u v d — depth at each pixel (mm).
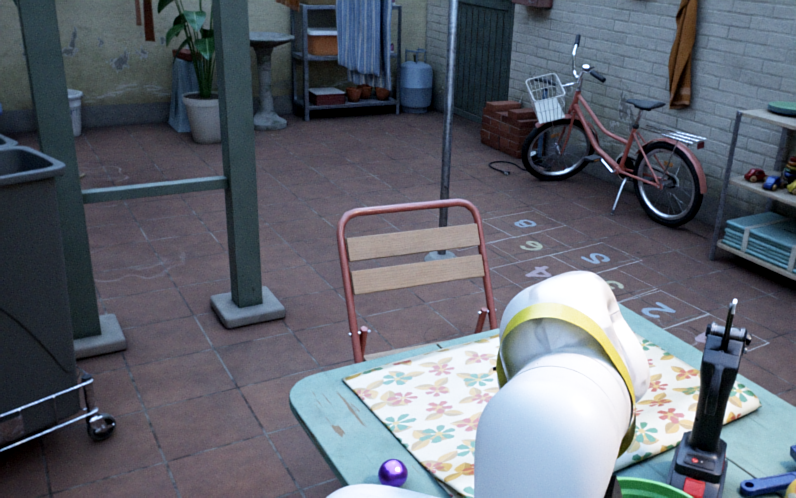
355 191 4719
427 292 3446
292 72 6426
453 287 3510
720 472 1090
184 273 3488
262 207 4359
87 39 5573
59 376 2185
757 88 4096
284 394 2632
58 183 2582
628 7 4797
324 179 4909
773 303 3543
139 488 2159
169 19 5812
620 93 4976
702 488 1088
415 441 1218
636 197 4925
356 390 1342
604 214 4581
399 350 2056
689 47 4349
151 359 2793
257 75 6307
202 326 3042
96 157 5076
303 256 3743
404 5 6764
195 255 3682
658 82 4684
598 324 528
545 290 539
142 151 5266
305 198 4544
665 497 850
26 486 2141
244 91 2798
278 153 5409
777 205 4104
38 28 2396
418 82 6729
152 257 3633
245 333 3009
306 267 3624
